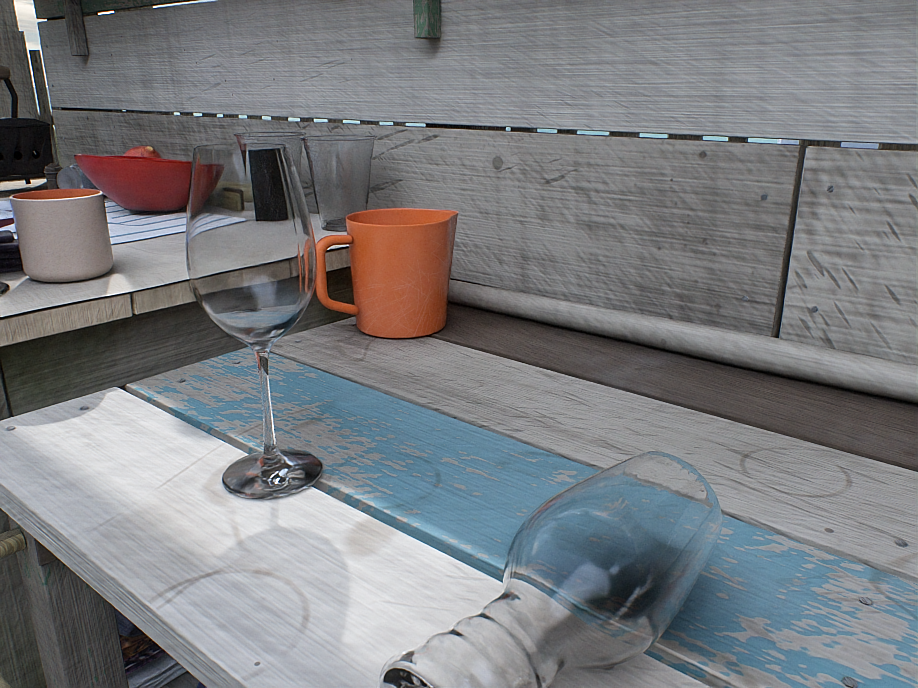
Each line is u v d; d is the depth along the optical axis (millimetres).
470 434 598
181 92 1315
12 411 701
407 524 479
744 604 403
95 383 756
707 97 733
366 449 574
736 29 700
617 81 789
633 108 785
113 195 1048
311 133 1121
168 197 1057
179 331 816
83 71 1522
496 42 873
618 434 600
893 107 635
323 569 432
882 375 655
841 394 678
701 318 795
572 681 351
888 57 629
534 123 867
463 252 986
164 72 1333
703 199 761
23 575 644
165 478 532
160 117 1379
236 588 416
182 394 676
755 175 722
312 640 377
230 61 1203
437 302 827
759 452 570
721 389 689
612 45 783
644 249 817
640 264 825
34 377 709
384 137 1026
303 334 838
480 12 877
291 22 1089
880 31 628
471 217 963
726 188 743
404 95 984
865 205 668
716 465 551
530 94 861
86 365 745
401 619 392
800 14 663
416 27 909
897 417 631
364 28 1000
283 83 1133
